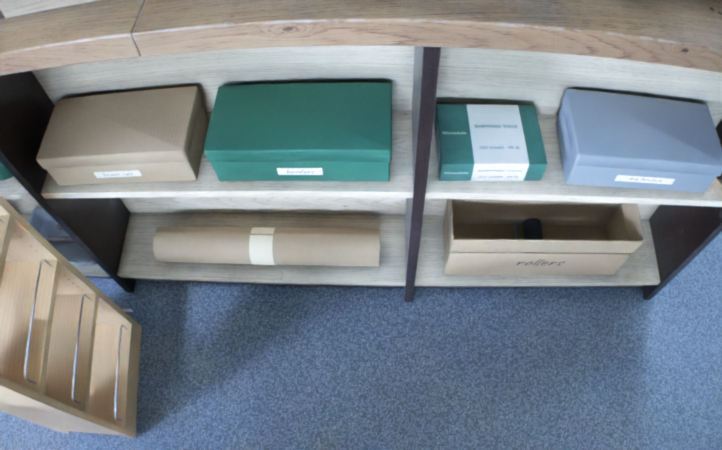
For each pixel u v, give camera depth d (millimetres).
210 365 1298
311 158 870
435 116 945
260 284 1382
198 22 570
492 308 1330
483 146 891
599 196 898
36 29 595
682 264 1116
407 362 1283
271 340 1321
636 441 1159
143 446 1212
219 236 1237
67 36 582
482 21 551
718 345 1242
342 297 1362
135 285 1398
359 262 1229
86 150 878
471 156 883
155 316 1358
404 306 1344
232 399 1260
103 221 1222
